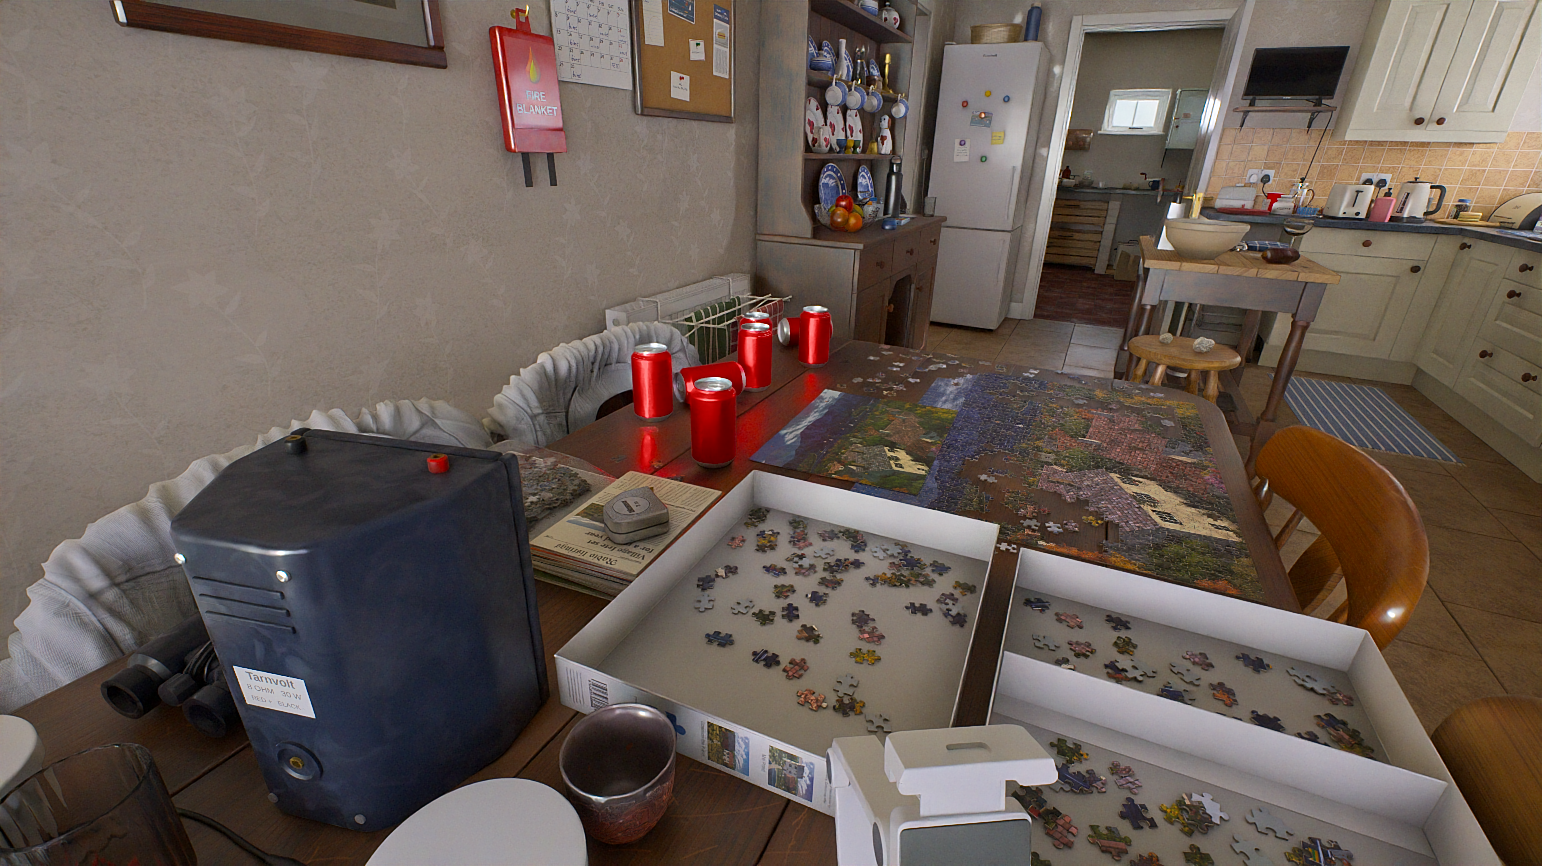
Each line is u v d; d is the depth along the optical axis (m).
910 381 1.351
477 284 1.513
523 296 1.642
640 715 0.463
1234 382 3.122
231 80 1.029
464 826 0.377
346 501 0.398
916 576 0.719
